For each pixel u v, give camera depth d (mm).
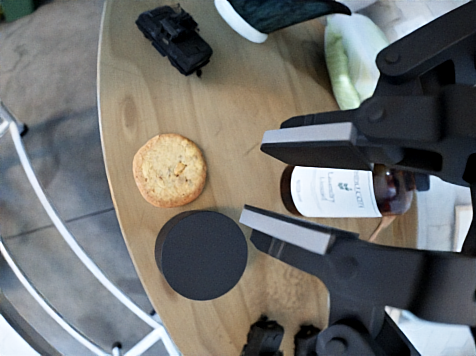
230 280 171
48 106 675
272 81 276
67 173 739
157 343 839
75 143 771
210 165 209
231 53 241
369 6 389
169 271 143
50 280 594
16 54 479
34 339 94
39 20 530
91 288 721
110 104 157
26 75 562
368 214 174
